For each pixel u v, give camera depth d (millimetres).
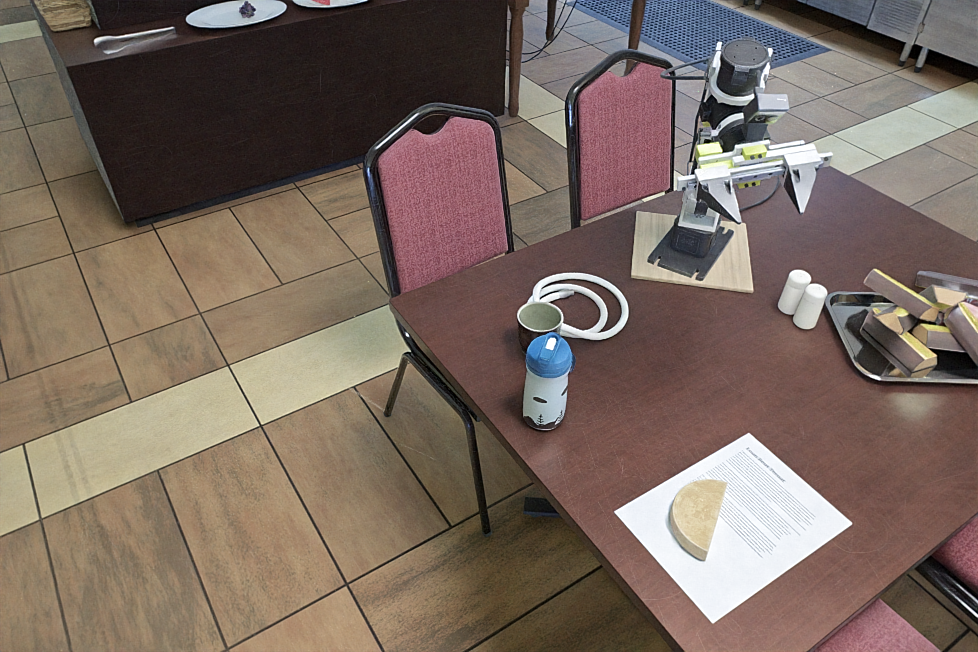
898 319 1352
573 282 1563
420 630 1764
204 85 2770
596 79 1999
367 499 2037
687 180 992
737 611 1024
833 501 1161
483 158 1865
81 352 2450
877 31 4309
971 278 1593
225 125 2902
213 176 2996
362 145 3299
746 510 1146
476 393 1322
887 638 1280
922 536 1116
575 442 1242
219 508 2009
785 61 4327
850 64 4328
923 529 1126
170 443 2172
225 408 2277
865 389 1343
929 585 1870
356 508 2015
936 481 1193
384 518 1993
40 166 3339
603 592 1843
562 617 1793
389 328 2560
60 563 1881
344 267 2813
